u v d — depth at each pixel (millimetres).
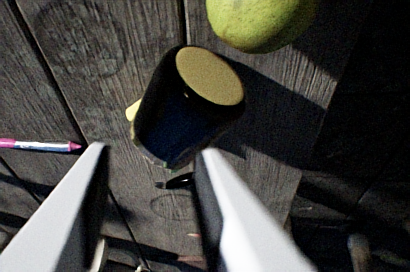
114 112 410
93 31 321
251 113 387
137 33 317
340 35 299
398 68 1228
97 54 342
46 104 411
